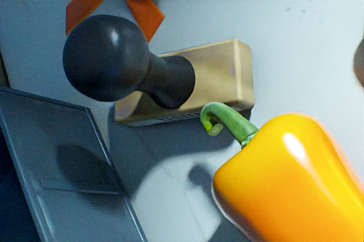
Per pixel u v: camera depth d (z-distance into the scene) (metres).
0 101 0.219
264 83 0.233
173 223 0.246
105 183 0.246
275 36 0.233
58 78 0.292
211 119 0.220
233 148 0.236
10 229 0.285
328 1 0.222
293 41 0.228
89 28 0.190
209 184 0.240
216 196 0.197
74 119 0.255
